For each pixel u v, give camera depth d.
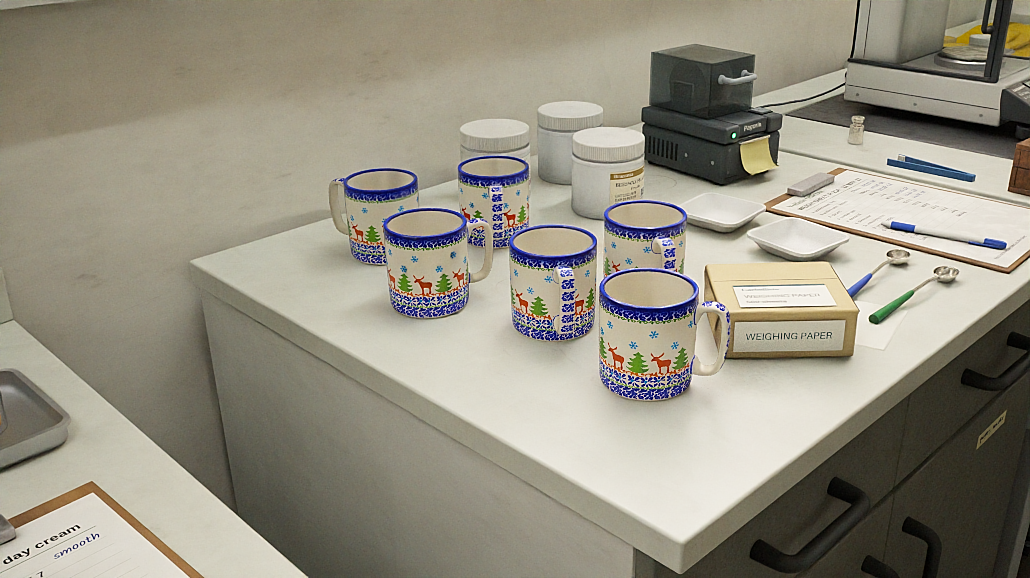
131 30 1.055
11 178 1.012
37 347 0.963
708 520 0.700
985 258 1.108
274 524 1.235
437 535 0.940
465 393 0.867
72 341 1.109
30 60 0.992
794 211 1.259
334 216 1.173
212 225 1.190
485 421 0.825
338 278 1.102
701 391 0.863
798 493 0.873
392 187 1.175
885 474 1.017
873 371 0.889
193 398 1.242
